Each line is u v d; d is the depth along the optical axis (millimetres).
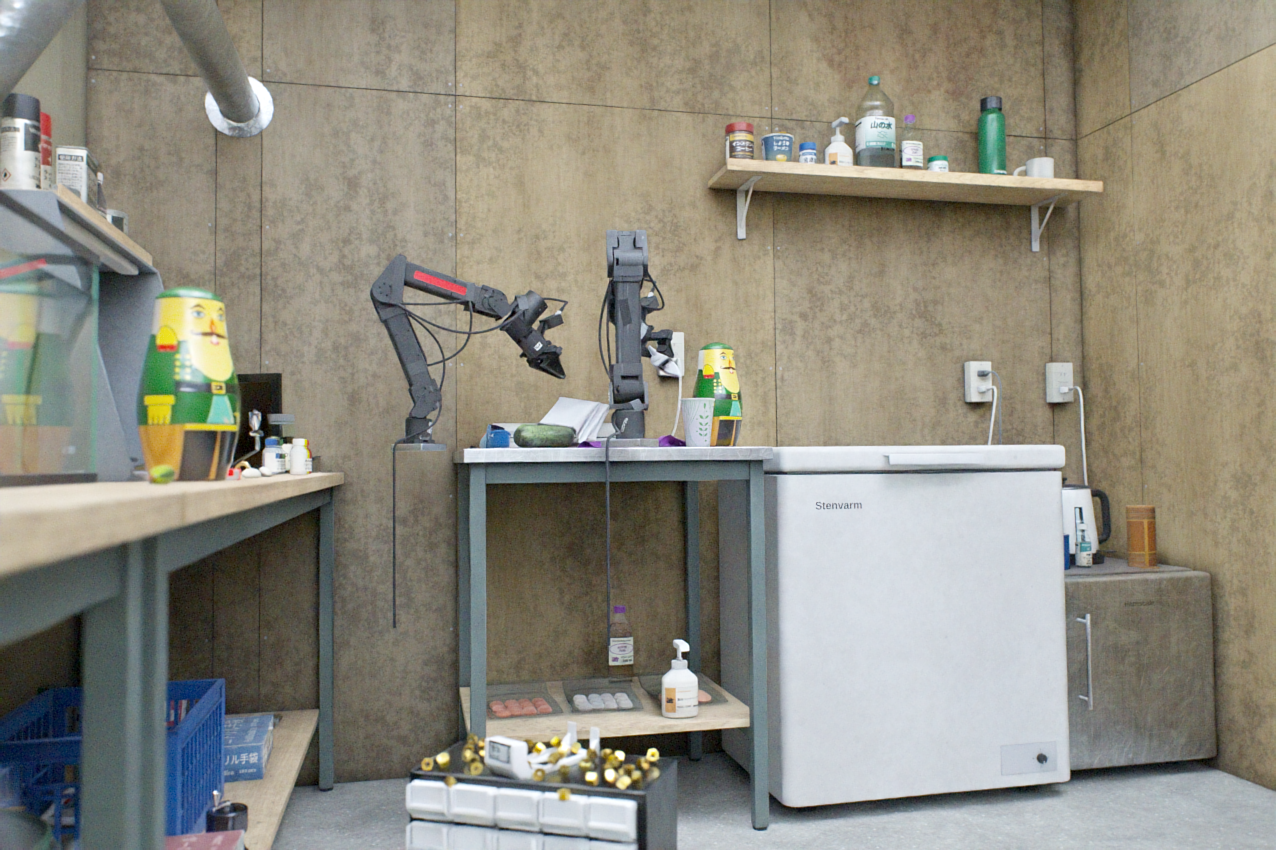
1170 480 2706
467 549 2556
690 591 2686
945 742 2280
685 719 2197
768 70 2864
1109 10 2941
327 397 2549
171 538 861
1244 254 2464
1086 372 3044
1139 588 2493
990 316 2995
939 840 2100
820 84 2900
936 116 2982
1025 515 2352
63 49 2291
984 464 2329
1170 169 2705
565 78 2727
